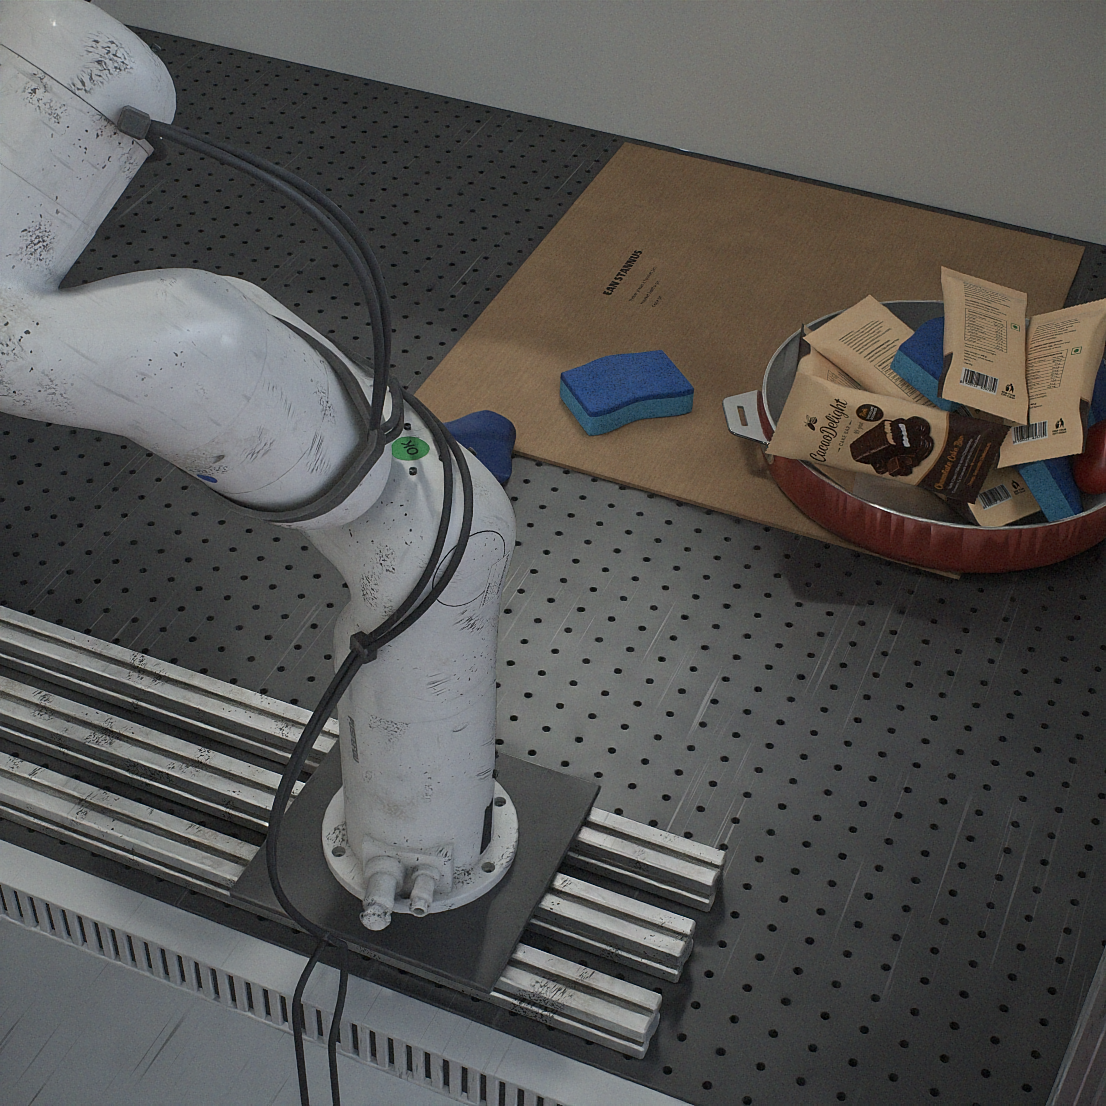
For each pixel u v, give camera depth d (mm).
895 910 1177
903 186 1871
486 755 1086
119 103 757
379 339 833
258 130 1956
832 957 1147
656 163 1916
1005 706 1321
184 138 759
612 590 1406
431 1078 1111
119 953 1174
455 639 994
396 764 1054
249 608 1379
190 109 1989
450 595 962
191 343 780
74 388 757
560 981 1097
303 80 2049
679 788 1252
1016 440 1423
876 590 1414
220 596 1388
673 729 1295
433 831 1093
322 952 1084
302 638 1356
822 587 1415
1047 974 1141
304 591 1395
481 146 1945
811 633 1375
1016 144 1794
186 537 1440
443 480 946
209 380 791
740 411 1583
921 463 1426
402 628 961
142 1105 1630
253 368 809
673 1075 1078
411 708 1021
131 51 758
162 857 1162
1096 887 1196
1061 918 1175
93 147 758
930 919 1172
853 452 1422
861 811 1241
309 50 2064
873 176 1878
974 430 1410
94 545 1430
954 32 1751
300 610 1379
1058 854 1216
